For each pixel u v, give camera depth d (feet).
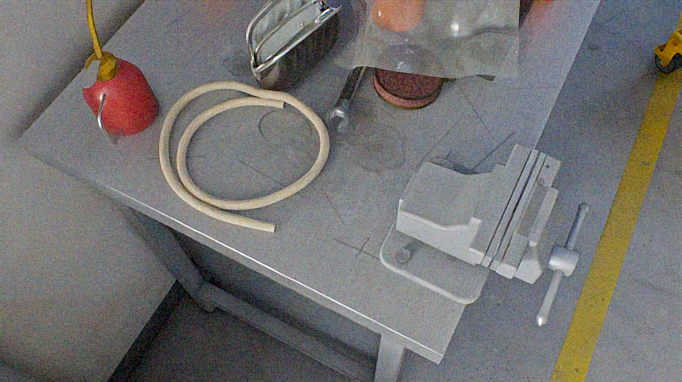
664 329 5.092
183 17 3.016
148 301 4.751
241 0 3.062
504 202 2.029
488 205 2.025
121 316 4.452
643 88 6.280
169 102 2.769
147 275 4.554
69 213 3.395
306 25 2.599
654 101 6.196
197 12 3.030
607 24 6.705
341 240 2.422
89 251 3.728
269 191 2.536
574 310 5.186
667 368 4.942
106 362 4.539
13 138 2.794
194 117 2.725
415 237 2.343
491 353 5.030
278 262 2.383
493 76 2.740
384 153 2.611
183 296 5.328
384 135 2.655
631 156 5.894
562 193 5.723
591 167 5.849
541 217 1.999
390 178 2.552
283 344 5.106
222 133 2.681
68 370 4.092
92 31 2.371
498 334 5.103
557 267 2.168
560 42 2.882
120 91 2.480
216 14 3.021
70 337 3.942
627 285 5.281
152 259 4.520
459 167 2.515
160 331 5.185
